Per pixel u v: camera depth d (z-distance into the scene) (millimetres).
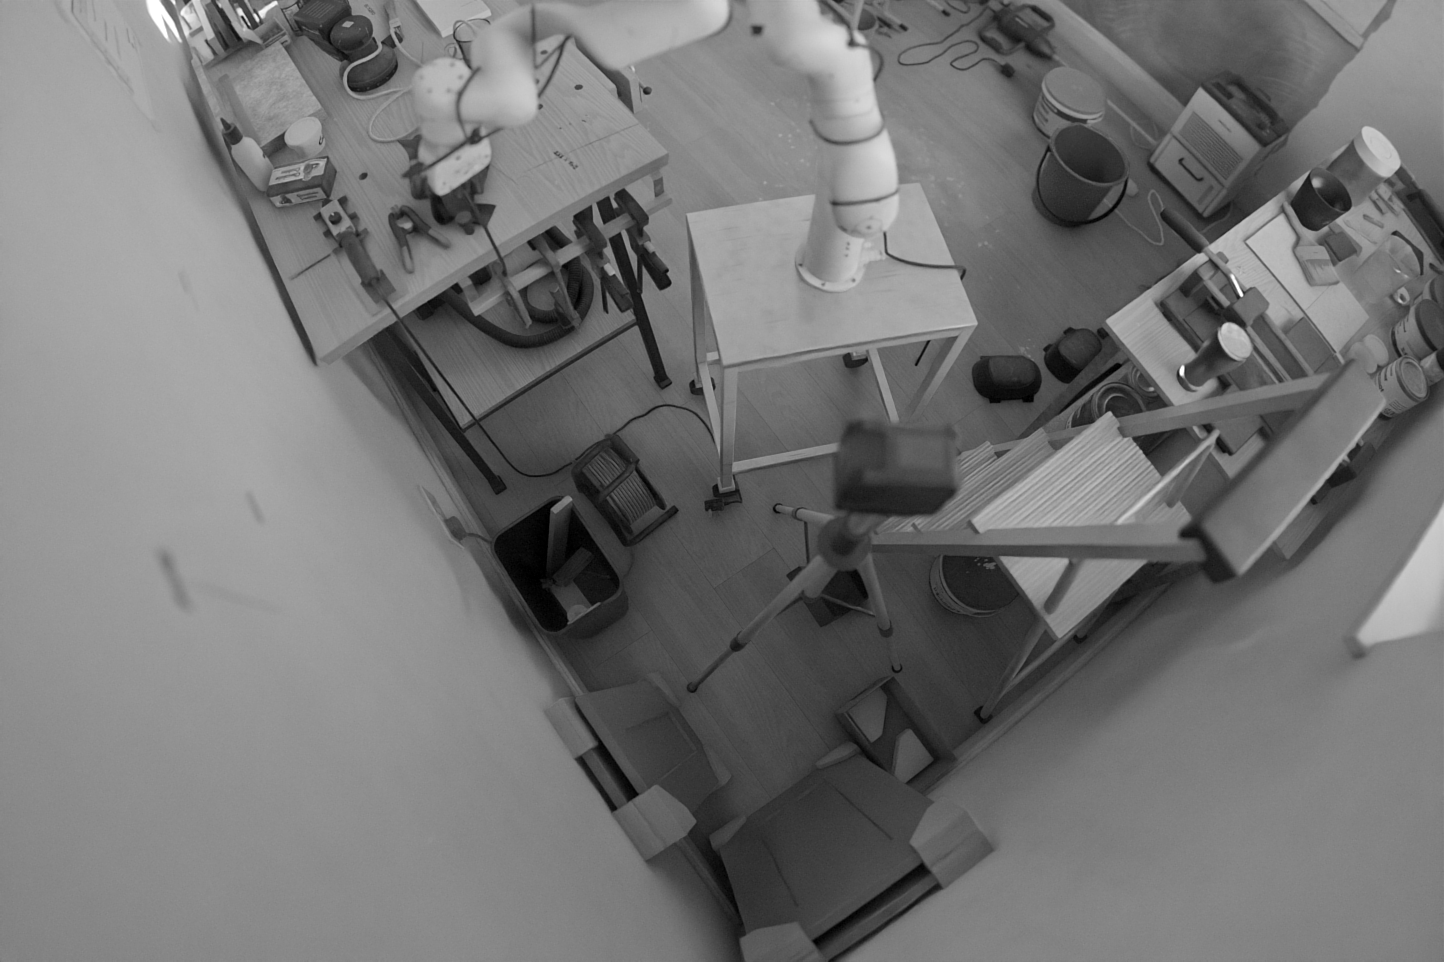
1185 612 1479
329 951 334
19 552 276
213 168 1190
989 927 848
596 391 2080
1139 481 1256
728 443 1606
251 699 431
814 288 1280
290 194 1230
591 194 1253
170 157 912
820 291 1278
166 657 364
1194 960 507
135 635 345
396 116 1318
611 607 1665
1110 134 2358
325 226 1241
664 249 2204
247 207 1342
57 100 537
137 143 771
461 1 1393
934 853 1079
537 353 1783
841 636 1897
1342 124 1694
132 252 609
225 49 1400
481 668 1081
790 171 2284
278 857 351
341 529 842
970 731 1827
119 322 515
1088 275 2183
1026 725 1623
